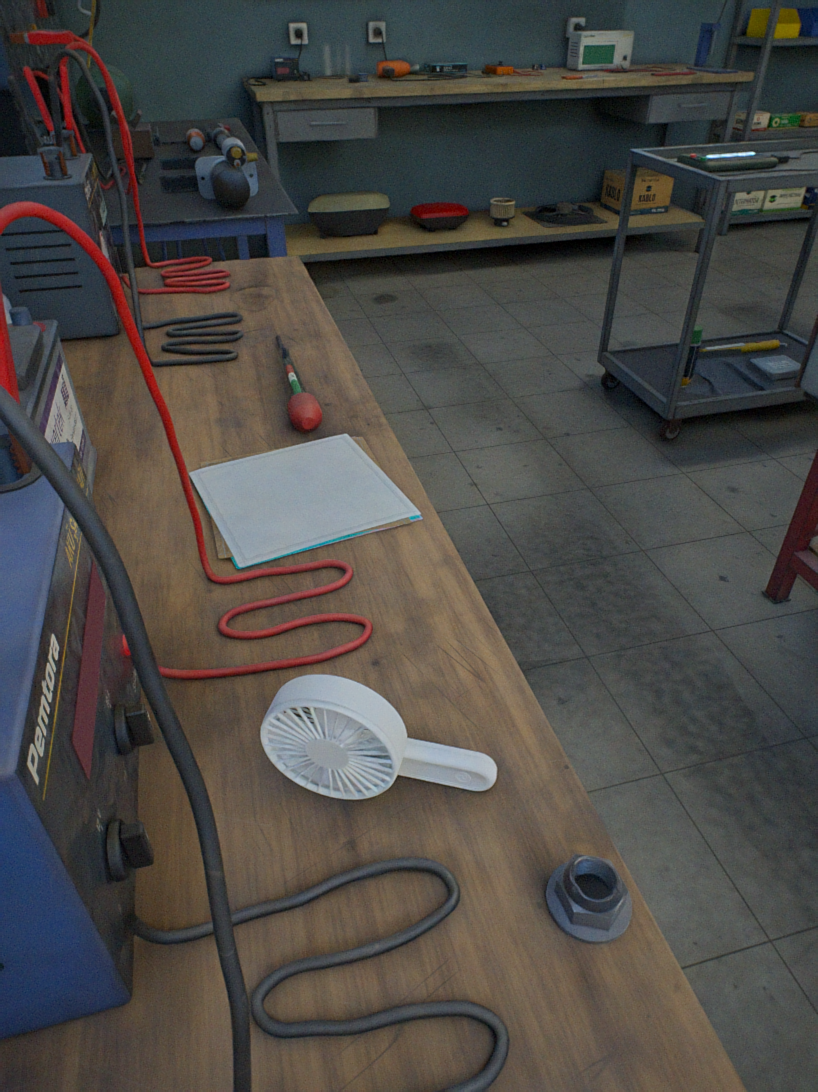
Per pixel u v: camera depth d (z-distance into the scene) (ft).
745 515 7.138
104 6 11.417
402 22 12.538
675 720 5.147
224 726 1.826
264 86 11.286
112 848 1.286
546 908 1.461
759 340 9.486
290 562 2.348
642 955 1.390
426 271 13.377
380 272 13.347
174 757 0.863
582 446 8.235
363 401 3.264
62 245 3.555
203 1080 1.236
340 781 1.671
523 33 13.104
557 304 11.935
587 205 14.814
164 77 12.115
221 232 5.256
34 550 1.284
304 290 4.474
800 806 4.606
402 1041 1.279
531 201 14.834
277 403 3.253
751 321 11.257
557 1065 1.250
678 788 4.713
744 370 8.741
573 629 5.883
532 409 8.967
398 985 1.350
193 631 2.097
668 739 5.018
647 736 5.040
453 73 12.587
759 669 5.529
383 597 2.209
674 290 12.437
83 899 1.118
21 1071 1.250
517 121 13.908
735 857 4.340
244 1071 0.945
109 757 1.427
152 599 2.209
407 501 2.600
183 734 0.864
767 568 6.487
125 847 1.312
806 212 15.323
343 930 1.429
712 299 12.064
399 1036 1.285
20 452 1.431
